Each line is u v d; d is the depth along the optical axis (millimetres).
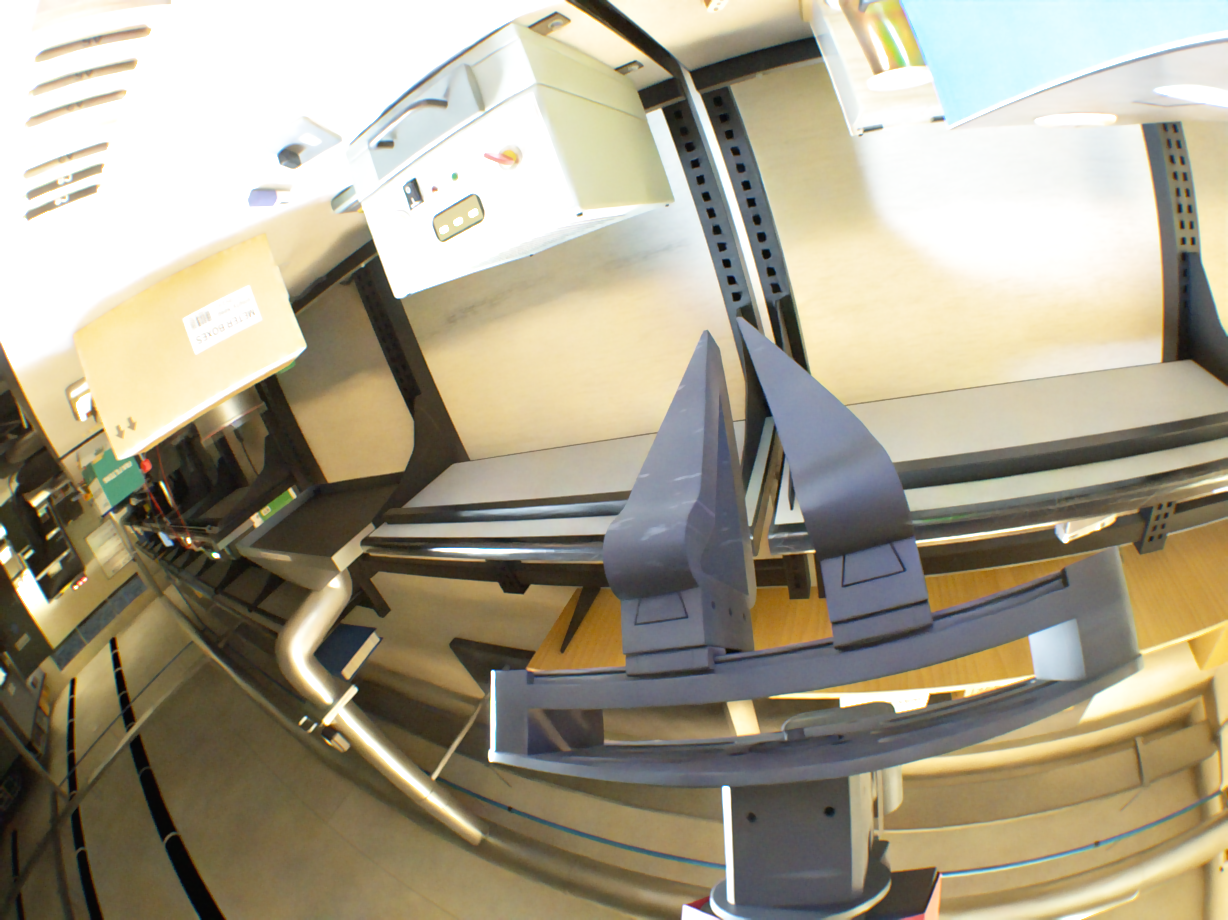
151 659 3869
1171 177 272
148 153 170
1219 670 544
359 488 1282
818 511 81
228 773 2078
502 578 1217
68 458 726
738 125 544
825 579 83
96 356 317
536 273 916
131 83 95
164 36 92
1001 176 516
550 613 1453
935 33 73
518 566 1199
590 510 628
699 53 445
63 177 103
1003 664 633
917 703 764
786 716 1222
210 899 1062
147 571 4672
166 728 2568
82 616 4423
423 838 1627
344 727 989
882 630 74
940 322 677
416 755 2131
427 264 402
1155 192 322
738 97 626
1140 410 360
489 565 1211
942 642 68
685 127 608
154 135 159
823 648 81
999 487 391
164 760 2172
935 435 518
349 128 337
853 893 57
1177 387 344
